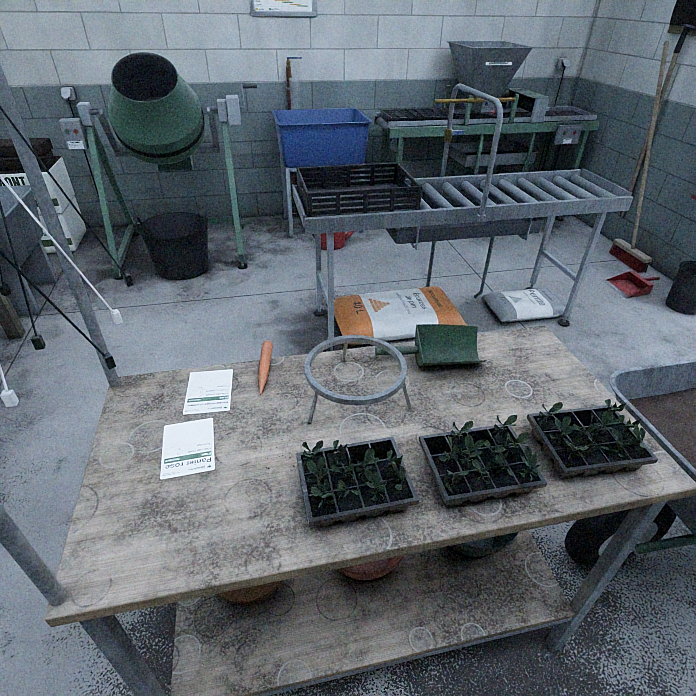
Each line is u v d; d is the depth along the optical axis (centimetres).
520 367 122.5
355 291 317.6
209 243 372.9
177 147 301.6
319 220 213.0
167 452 98.3
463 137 415.1
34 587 159.2
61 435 212.7
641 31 337.8
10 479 193.5
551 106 415.3
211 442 100.6
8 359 254.8
